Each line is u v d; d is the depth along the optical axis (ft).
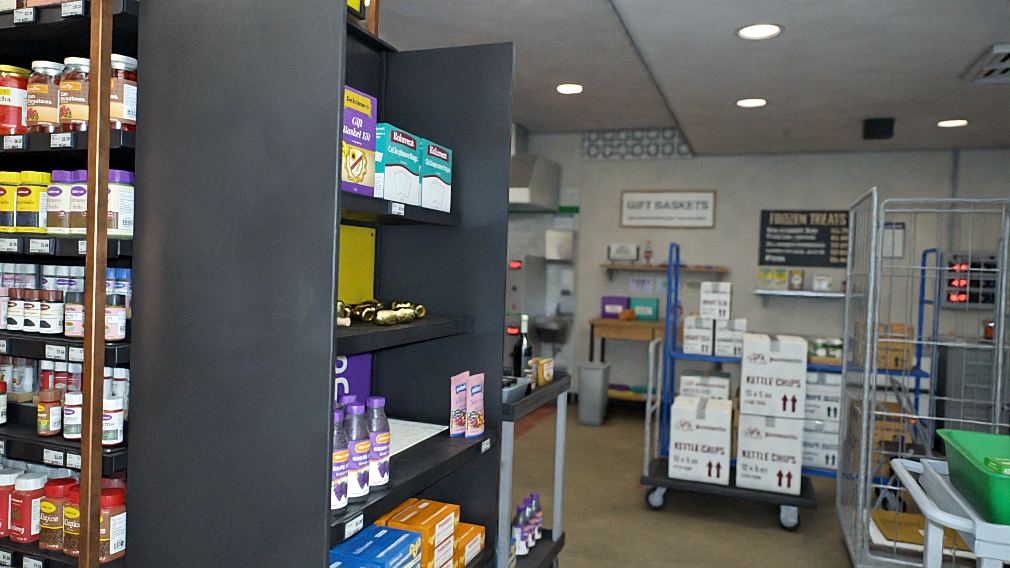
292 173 4.228
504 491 7.481
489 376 6.953
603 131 22.473
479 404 6.657
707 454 12.491
